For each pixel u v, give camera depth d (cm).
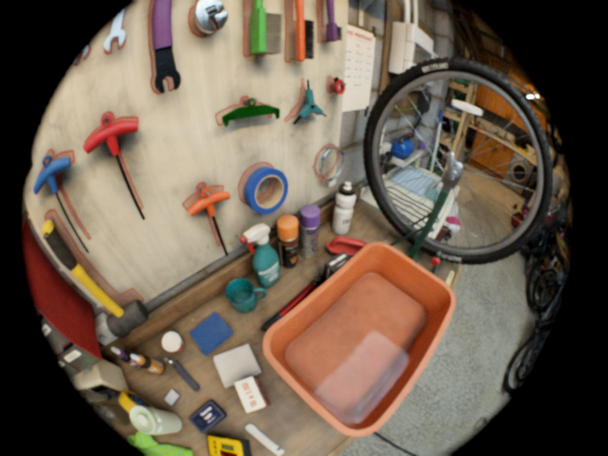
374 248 61.2
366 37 49.9
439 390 93.8
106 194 26.2
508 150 278.8
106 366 32.0
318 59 41.2
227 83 31.9
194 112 31.0
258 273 60.2
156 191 33.4
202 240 47.1
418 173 126.4
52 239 16.8
